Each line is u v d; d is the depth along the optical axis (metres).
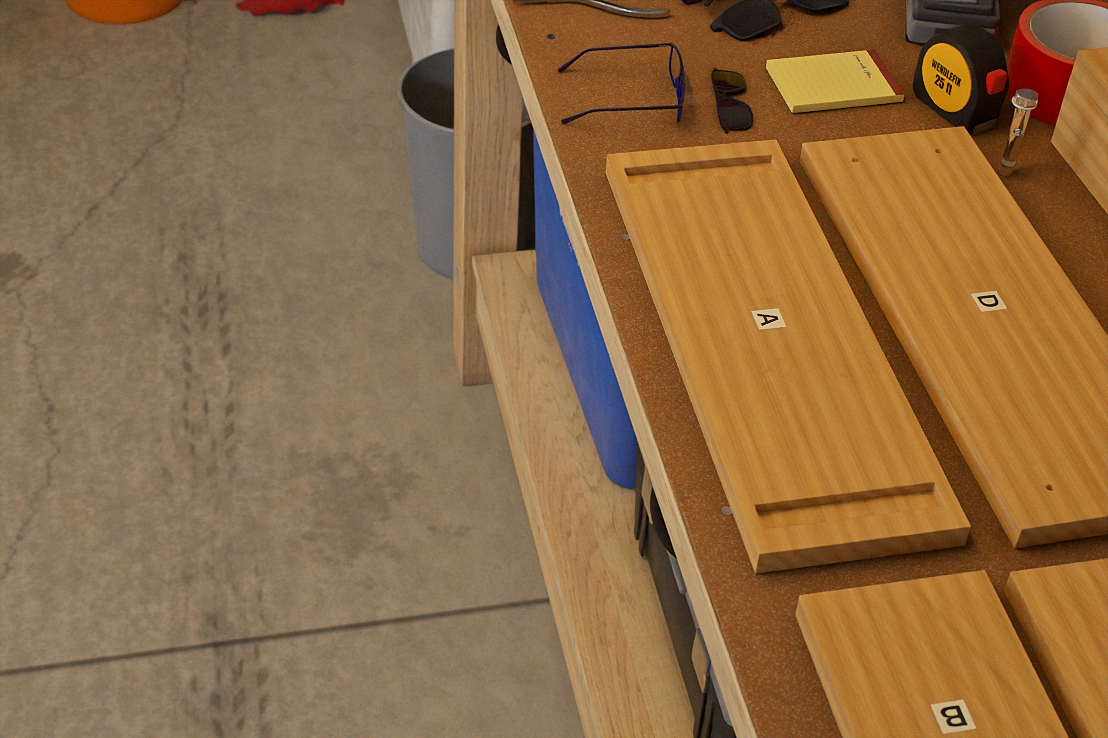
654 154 1.350
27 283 2.596
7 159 2.819
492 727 2.047
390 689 2.081
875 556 1.077
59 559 2.207
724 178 1.331
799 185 1.361
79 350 2.494
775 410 1.145
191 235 2.697
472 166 2.203
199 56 3.064
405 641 2.135
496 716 2.059
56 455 2.340
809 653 1.022
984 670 0.994
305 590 2.187
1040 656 1.022
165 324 2.543
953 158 1.364
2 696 2.049
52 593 2.166
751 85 1.461
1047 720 0.970
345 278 2.637
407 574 2.214
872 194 1.324
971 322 1.219
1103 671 0.998
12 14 3.138
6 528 2.241
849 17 1.548
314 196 2.783
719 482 1.121
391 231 2.726
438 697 2.076
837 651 1.000
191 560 2.215
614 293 1.255
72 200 2.748
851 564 1.074
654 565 1.882
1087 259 1.308
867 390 1.163
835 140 1.375
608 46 1.496
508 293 2.249
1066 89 1.384
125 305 2.570
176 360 2.487
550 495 1.991
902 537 1.070
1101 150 1.346
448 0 2.650
